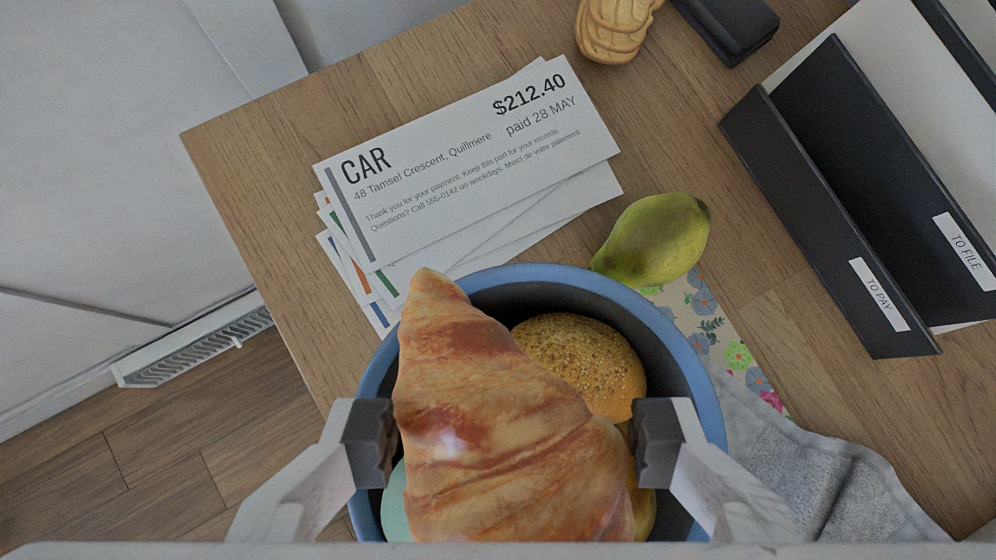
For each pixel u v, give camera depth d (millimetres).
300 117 410
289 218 395
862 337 408
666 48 446
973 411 408
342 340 382
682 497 134
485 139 411
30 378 878
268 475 1057
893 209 385
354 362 380
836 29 389
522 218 405
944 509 393
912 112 373
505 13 441
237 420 1072
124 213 620
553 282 242
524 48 436
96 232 624
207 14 430
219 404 1075
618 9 407
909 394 407
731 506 113
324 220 392
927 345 356
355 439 130
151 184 598
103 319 805
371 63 423
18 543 1003
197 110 533
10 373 826
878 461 374
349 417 136
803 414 398
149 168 573
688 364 234
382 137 405
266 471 1059
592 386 239
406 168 402
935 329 411
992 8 356
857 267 377
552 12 444
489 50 433
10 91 412
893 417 402
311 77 417
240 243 389
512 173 408
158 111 508
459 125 412
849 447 389
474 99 417
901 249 395
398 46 428
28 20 372
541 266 234
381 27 565
